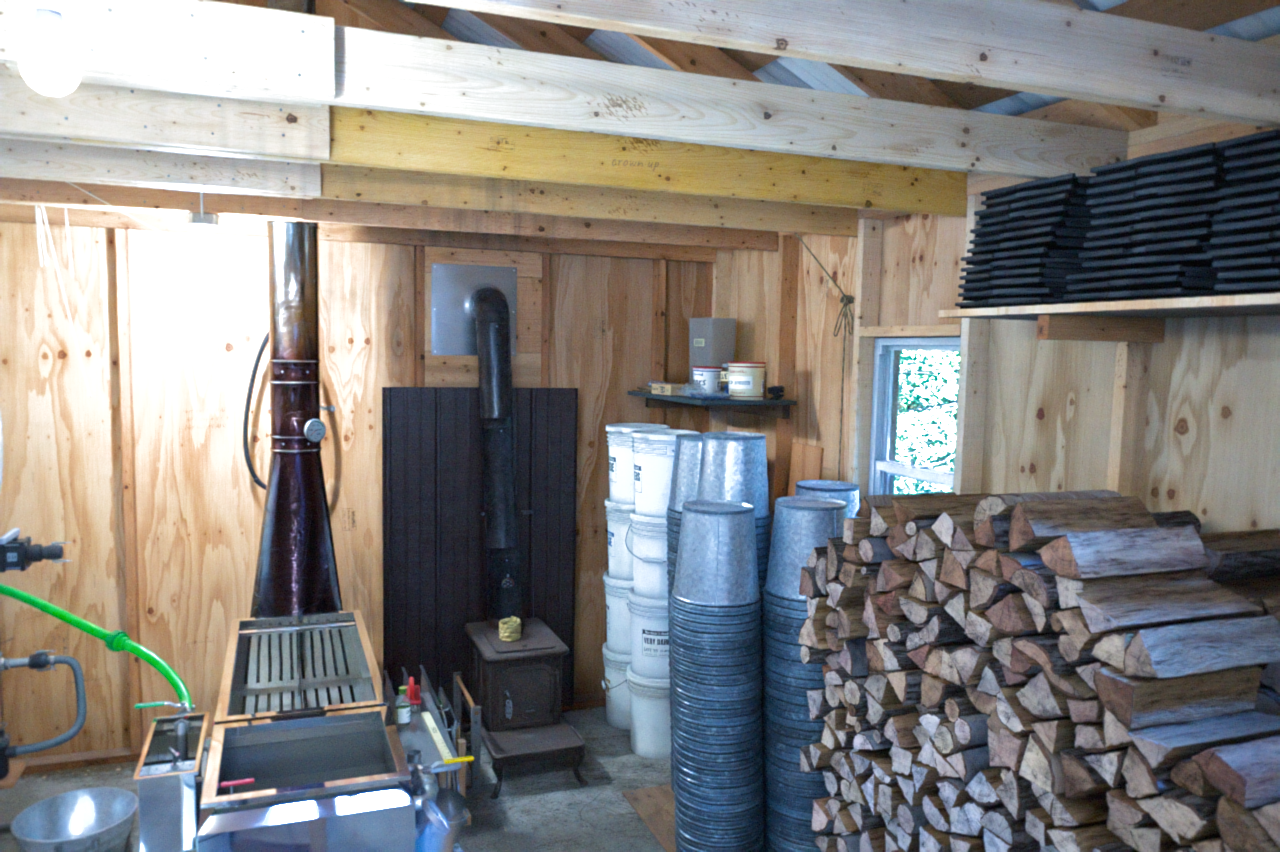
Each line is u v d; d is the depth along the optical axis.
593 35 3.815
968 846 2.032
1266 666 1.965
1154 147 2.422
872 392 3.716
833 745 2.598
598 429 4.842
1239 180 1.890
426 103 1.856
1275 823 1.426
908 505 2.291
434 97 1.860
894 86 2.902
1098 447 2.711
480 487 4.536
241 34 1.696
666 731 4.253
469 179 3.126
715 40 1.406
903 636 2.285
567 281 4.711
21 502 3.967
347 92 1.803
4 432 3.922
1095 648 1.738
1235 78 1.765
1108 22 1.647
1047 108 2.821
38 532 3.999
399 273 4.422
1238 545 1.943
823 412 4.078
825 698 2.622
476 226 3.766
